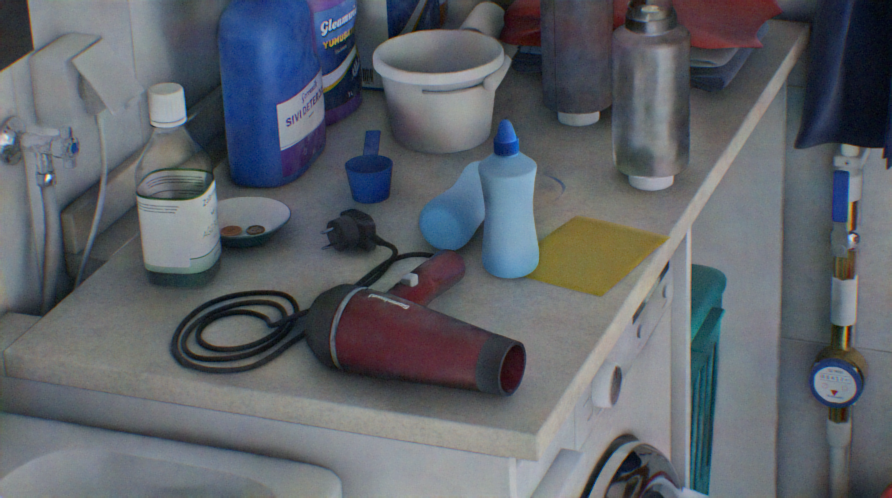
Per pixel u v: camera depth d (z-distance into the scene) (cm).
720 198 312.8
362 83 282.2
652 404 261.3
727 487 333.0
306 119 257.1
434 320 207.7
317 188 255.3
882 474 325.8
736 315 319.9
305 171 258.8
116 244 243.7
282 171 254.7
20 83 229.8
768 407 324.5
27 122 232.0
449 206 235.6
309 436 212.5
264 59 248.2
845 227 300.2
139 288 233.5
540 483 219.9
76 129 241.8
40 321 227.5
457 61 270.6
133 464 215.0
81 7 239.7
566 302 226.5
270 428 213.8
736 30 280.7
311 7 264.4
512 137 226.6
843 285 307.7
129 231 246.7
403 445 208.8
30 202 234.5
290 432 213.1
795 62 292.6
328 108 270.6
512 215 228.5
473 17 291.0
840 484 322.5
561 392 209.6
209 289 232.6
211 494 212.5
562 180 254.5
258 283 233.4
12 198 231.0
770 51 289.4
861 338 317.5
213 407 215.0
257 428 214.4
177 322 226.1
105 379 218.5
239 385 213.5
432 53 270.6
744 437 328.2
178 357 218.2
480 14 291.9
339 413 209.7
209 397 214.7
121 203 249.8
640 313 249.4
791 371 324.0
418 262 236.5
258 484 209.3
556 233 241.3
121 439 216.8
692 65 276.0
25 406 224.2
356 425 209.6
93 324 226.4
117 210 249.1
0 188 228.6
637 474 241.8
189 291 232.4
